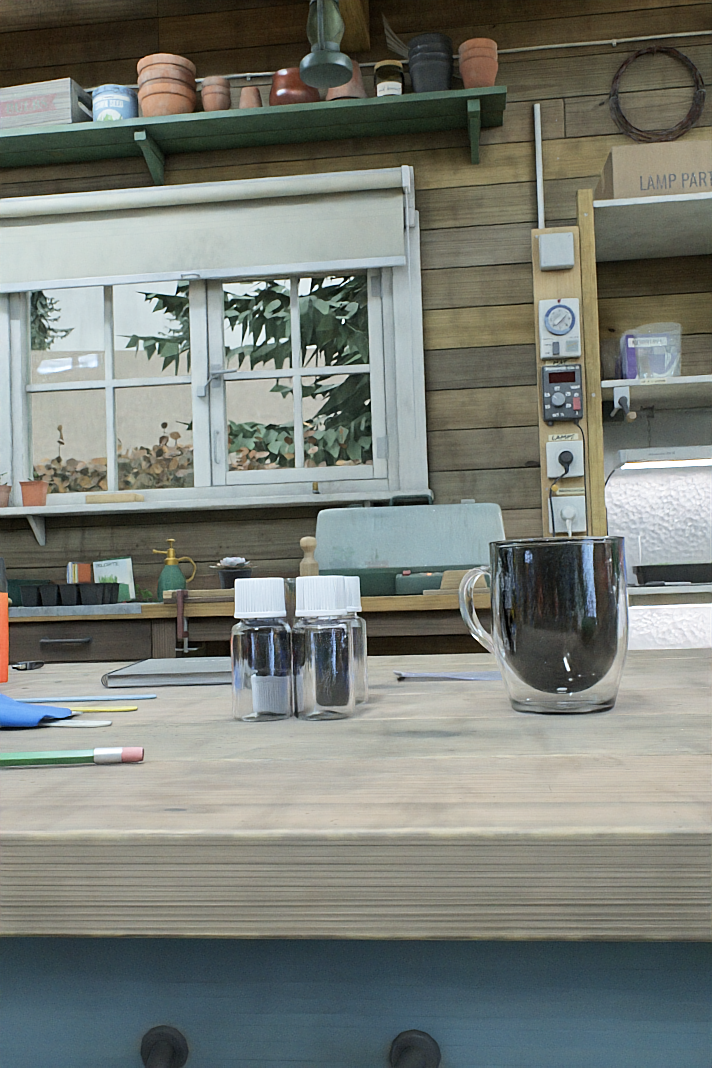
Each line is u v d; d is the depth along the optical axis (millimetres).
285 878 362
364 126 3052
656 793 404
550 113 3065
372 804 401
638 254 2960
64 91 3023
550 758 492
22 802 427
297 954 415
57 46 3258
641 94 3034
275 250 3082
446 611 2486
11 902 373
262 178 3114
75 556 3186
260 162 3165
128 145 3130
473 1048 405
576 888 350
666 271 3006
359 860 359
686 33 3015
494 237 3070
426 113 2981
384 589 2629
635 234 2788
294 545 3105
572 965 402
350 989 412
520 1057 403
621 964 400
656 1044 397
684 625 2947
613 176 2641
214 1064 417
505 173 3074
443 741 553
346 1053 411
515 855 352
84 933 370
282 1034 415
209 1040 418
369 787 435
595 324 2560
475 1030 406
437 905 355
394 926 356
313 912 360
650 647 2956
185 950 421
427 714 673
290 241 3078
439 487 3061
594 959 401
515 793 413
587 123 3050
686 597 2668
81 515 3188
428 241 3094
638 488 2978
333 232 3063
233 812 394
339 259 3058
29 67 3267
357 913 358
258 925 362
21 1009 428
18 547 3209
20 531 3210
